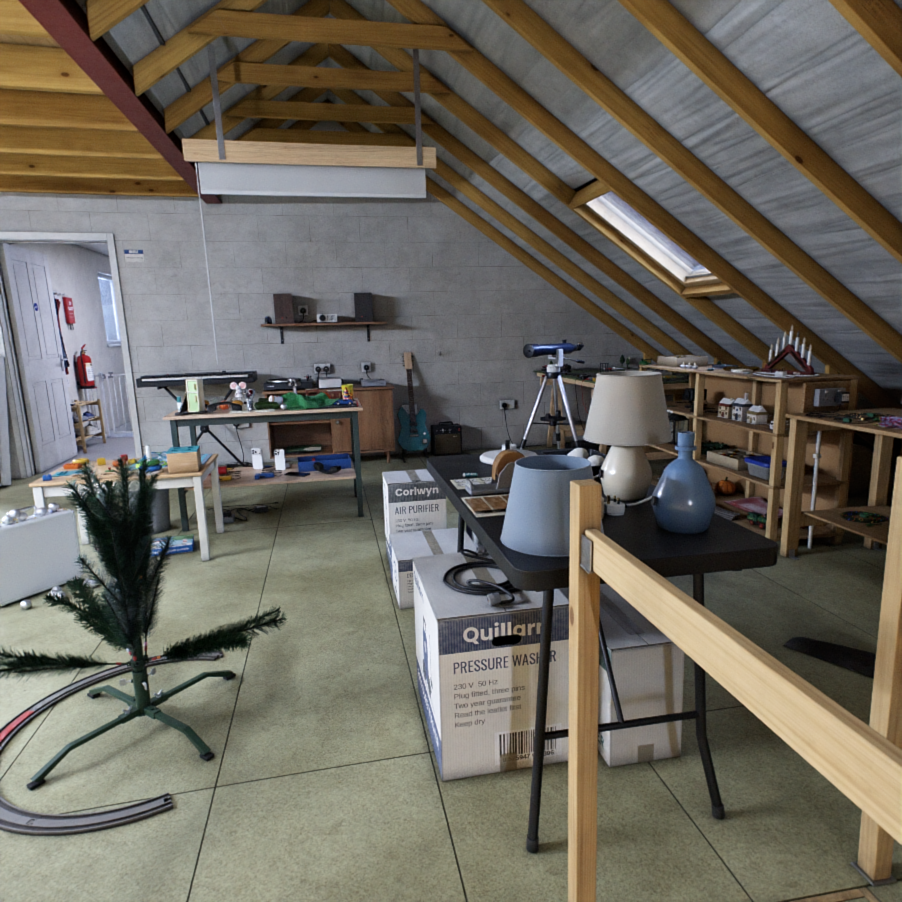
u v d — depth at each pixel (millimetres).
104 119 3592
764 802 1673
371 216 5888
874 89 2160
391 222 5932
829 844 1543
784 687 654
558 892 1424
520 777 1776
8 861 1565
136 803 1714
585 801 1255
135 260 5579
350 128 5499
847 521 3147
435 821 1629
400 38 3233
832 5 1978
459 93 3900
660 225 3715
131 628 1960
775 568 3208
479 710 1748
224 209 5640
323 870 1497
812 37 2114
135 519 1902
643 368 4671
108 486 1812
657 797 1694
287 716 2084
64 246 7422
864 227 2666
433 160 3422
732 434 4391
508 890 1431
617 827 1598
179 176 4778
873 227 2652
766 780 1751
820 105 2349
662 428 1709
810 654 2382
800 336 4029
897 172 2432
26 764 1906
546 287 6335
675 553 1371
